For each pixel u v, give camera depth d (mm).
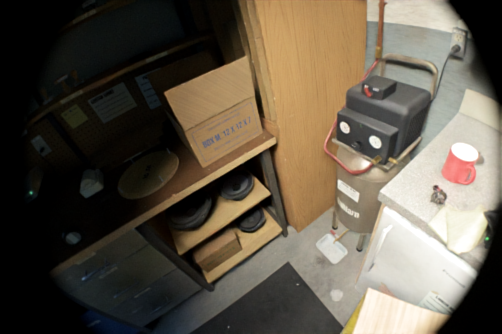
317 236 1489
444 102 831
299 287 1264
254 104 881
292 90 870
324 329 1068
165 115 1287
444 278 527
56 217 839
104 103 1066
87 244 693
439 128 907
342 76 998
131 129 1211
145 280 949
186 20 1131
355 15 859
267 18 666
